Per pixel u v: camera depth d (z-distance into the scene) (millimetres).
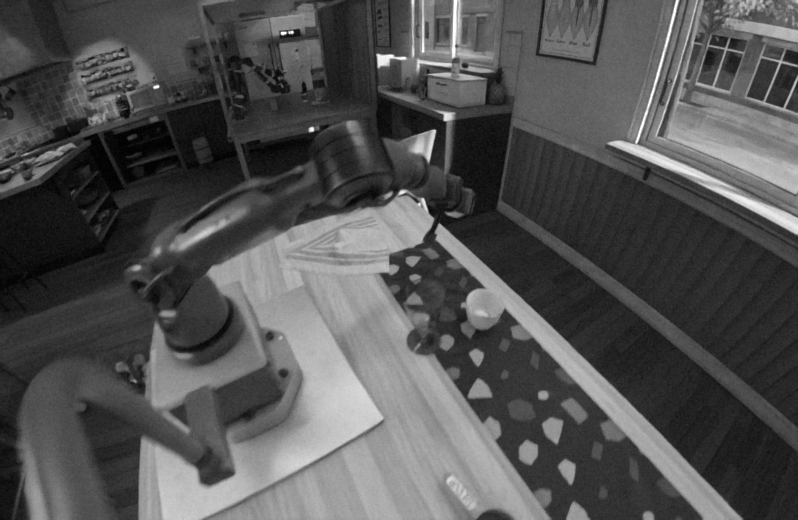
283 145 4391
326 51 3510
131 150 3844
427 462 448
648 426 447
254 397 440
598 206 1746
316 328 665
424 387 557
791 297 875
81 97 3126
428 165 364
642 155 1275
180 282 327
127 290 1989
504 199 2555
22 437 77
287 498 403
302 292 755
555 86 1745
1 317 1714
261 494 405
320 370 581
